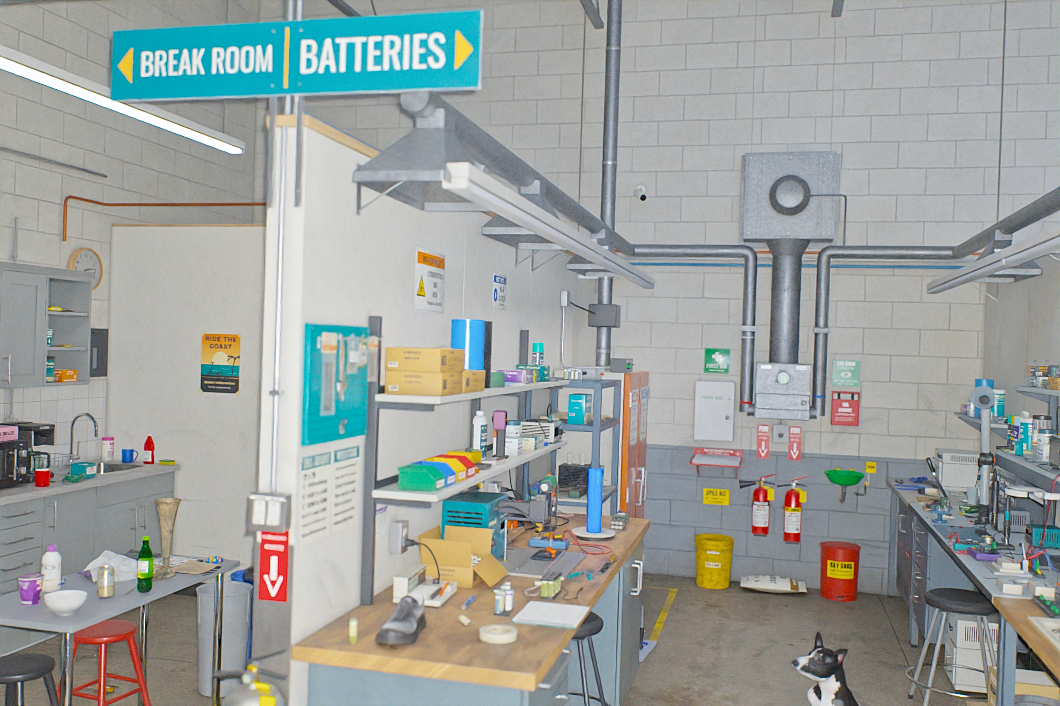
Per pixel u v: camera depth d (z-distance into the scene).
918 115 7.290
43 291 5.777
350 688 2.861
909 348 7.307
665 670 5.456
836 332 7.438
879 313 7.360
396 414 3.616
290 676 2.873
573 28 7.950
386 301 3.486
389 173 2.925
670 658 5.671
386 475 3.542
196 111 7.792
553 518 5.117
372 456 3.322
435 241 3.965
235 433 6.603
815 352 7.322
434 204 3.566
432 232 3.927
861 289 7.392
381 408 3.325
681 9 7.731
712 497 7.668
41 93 6.155
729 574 7.413
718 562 7.348
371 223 3.334
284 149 2.840
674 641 6.004
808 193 7.138
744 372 7.439
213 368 6.644
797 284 7.296
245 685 2.787
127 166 6.991
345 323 3.159
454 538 3.878
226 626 4.823
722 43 7.651
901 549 6.645
